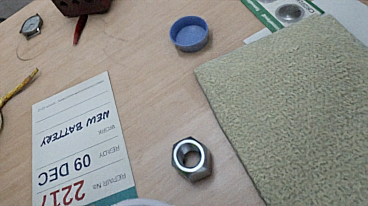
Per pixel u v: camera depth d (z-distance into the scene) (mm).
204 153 242
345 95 232
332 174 205
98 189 275
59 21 468
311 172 211
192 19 342
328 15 282
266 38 288
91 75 368
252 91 264
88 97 347
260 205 218
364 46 252
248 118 251
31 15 514
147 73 335
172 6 385
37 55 438
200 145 247
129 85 335
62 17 472
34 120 360
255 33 309
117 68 358
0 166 339
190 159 259
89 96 348
